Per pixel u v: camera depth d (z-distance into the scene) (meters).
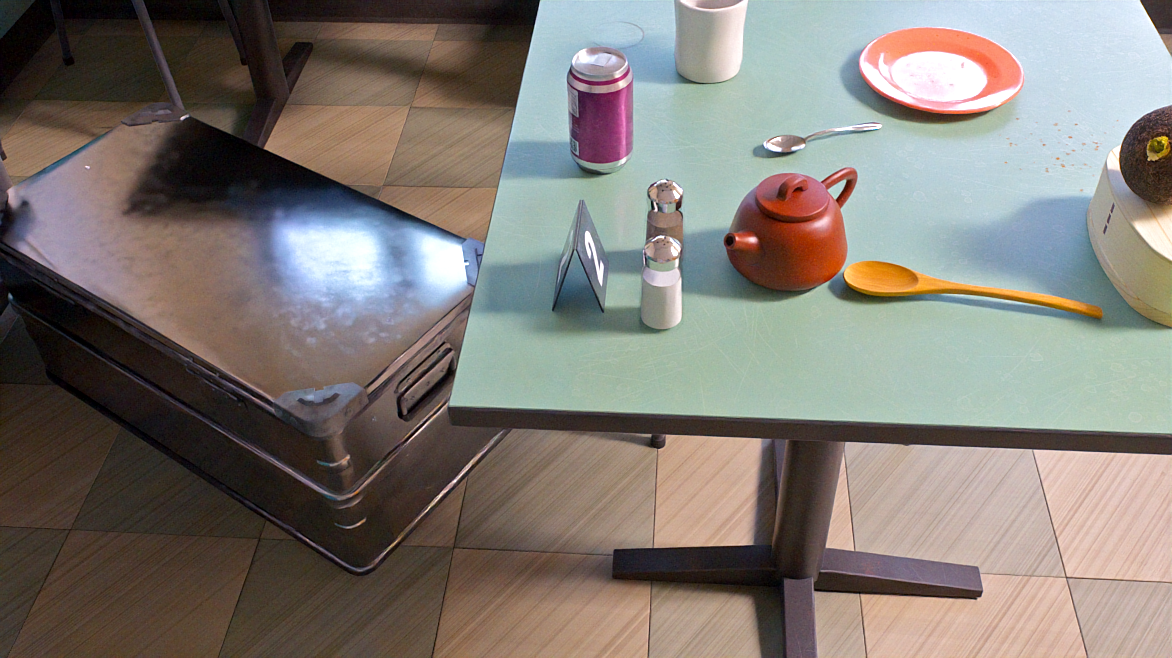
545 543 1.759
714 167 1.183
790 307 1.025
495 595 1.693
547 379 0.968
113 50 2.898
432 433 1.729
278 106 2.633
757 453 1.879
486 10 2.924
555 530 1.776
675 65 1.321
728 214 1.125
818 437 0.938
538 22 1.415
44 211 1.825
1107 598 1.663
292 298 1.656
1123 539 1.736
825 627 1.640
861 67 1.286
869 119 1.240
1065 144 1.196
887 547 1.737
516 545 1.758
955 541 1.742
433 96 2.700
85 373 1.924
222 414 1.669
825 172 1.172
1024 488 1.812
